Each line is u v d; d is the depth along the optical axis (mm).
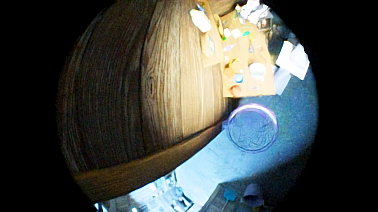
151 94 249
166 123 299
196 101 445
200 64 475
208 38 337
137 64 200
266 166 898
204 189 2162
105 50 117
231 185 1430
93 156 108
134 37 170
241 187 1216
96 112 127
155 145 263
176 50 316
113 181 123
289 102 651
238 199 1037
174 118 329
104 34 96
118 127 172
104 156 133
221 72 829
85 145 96
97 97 127
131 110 201
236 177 1365
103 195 82
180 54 340
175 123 334
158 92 268
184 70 362
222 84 839
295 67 252
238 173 1341
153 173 229
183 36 341
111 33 110
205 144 514
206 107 538
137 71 204
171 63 302
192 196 2766
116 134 167
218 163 1773
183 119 369
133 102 205
